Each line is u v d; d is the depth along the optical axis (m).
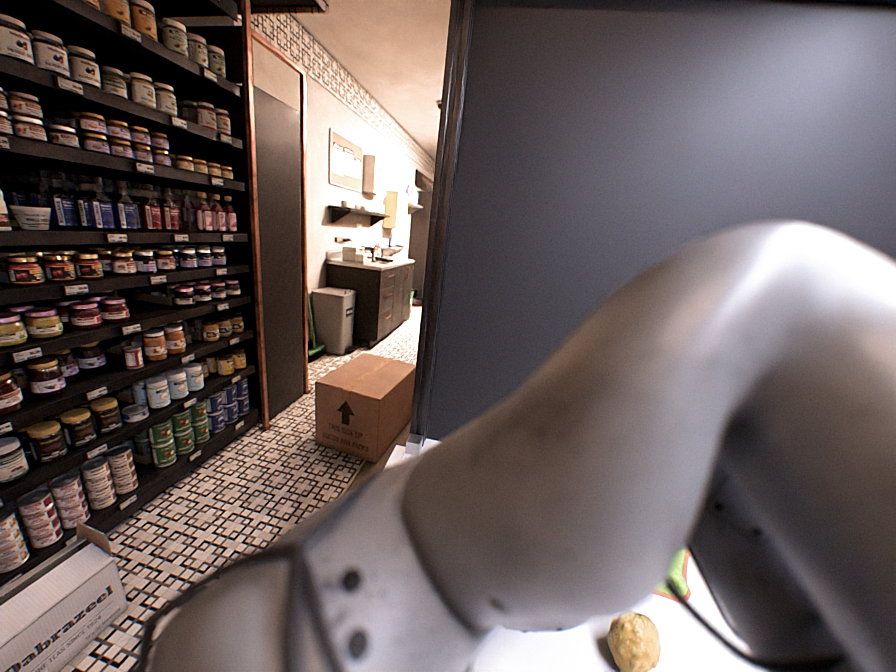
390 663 0.103
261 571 0.119
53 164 1.244
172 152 1.679
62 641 0.901
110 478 1.282
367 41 2.605
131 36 1.083
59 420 1.156
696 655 0.466
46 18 1.001
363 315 3.495
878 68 0.534
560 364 0.115
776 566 0.151
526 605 0.108
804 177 0.593
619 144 0.634
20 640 0.808
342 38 2.599
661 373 0.089
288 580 0.105
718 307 0.091
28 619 0.827
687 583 0.569
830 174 0.585
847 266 0.098
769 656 0.146
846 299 0.094
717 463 0.178
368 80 3.334
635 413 0.089
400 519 0.141
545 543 0.097
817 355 0.094
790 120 0.575
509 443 0.113
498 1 0.607
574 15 0.592
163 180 1.602
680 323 0.092
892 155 0.561
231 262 1.797
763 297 0.093
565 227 0.692
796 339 0.096
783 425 0.099
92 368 1.232
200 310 1.541
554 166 0.665
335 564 0.119
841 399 0.089
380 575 0.119
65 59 0.956
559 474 0.096
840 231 0.605
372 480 0.170
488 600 0.115
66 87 0.949
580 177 0.662
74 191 1.136
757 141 0.592
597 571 0.092
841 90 0.551
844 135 0.566
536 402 0.113
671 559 0.096
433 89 3.377
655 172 0.636
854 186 0.583
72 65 0.991
